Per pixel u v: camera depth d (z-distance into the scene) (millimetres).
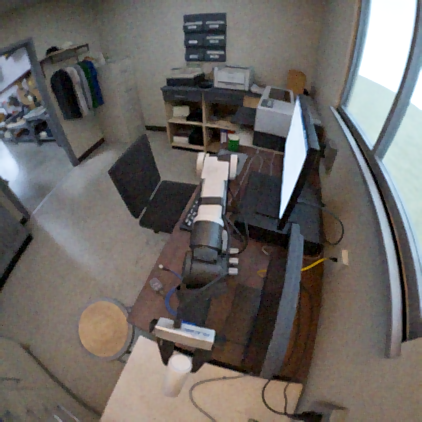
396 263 294
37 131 3586
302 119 471
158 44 1837
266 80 1860
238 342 553
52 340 1074
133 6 1387
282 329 300
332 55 890
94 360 1032
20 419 231
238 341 556
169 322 268
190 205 952
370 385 197
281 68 1672
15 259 1485
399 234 328
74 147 2392
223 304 653
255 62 1729
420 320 173
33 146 3428
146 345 558
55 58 1421
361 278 432
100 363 1024
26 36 864
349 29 524
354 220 569
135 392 445
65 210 1979
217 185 385
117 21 1587
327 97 1068
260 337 363
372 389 184
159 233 1751
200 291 261
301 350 519
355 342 336
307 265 727
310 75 1590
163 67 2108
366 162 538
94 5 1337
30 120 2875
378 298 323
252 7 1189
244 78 1571
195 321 299
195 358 306
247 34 1480
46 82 1499
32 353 953
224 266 315
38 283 1388
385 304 288
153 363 518
